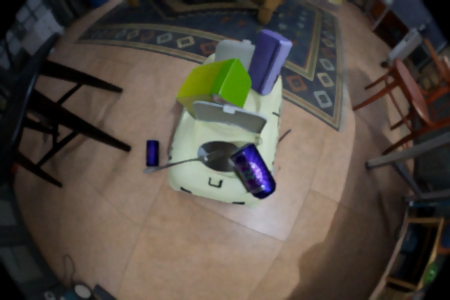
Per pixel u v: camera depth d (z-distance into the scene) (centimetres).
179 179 37.2
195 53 80.7
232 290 52.4
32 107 19.8
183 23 89.7
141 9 101.2
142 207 61.0
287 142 69.3
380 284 43.1
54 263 43.4
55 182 53.3
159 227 59.3
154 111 71.7
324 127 71.9
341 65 84.8
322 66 82.4
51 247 47.2
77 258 49.5
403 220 56.6
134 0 92.7
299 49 85.1
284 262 56.0
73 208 57.8
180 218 60.7
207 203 62.5
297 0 113.3
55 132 41.6
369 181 65.1
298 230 59.8
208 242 58.5
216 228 60.1
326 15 109.0
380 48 109.2
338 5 105.3
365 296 42.5
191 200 62.7
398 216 58.1
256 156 31.3
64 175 61.9
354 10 145.0
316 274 53.3
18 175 56.4
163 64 79.2
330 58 85.6
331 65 83.6
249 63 35.5
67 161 64.1
